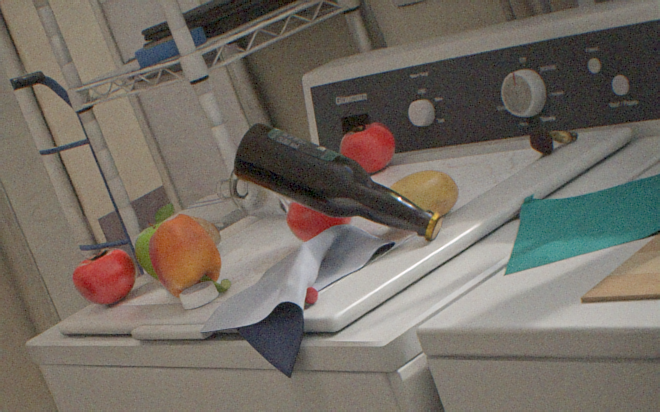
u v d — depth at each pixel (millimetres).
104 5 5601
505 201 1544
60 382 1853
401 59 1959
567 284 1278
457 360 1305
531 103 1763
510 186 1597
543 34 1749
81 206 6864
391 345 1333
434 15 2153
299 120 2510
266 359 1455
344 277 1497
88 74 6669
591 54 1695
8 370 3609
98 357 1744
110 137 6750
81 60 6644
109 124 6745
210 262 1623
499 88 1828
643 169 1552
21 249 3486
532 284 1315
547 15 1807
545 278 1317
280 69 2481
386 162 1912
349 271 1505
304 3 2354
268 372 1489
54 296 3511
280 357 1438
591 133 1691
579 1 1866
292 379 1460
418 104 1927
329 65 2123
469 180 1691
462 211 1572
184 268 1616
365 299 1413
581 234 1399
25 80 3623
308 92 2128
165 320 1621
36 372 3656
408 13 2191
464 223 1523
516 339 1230
